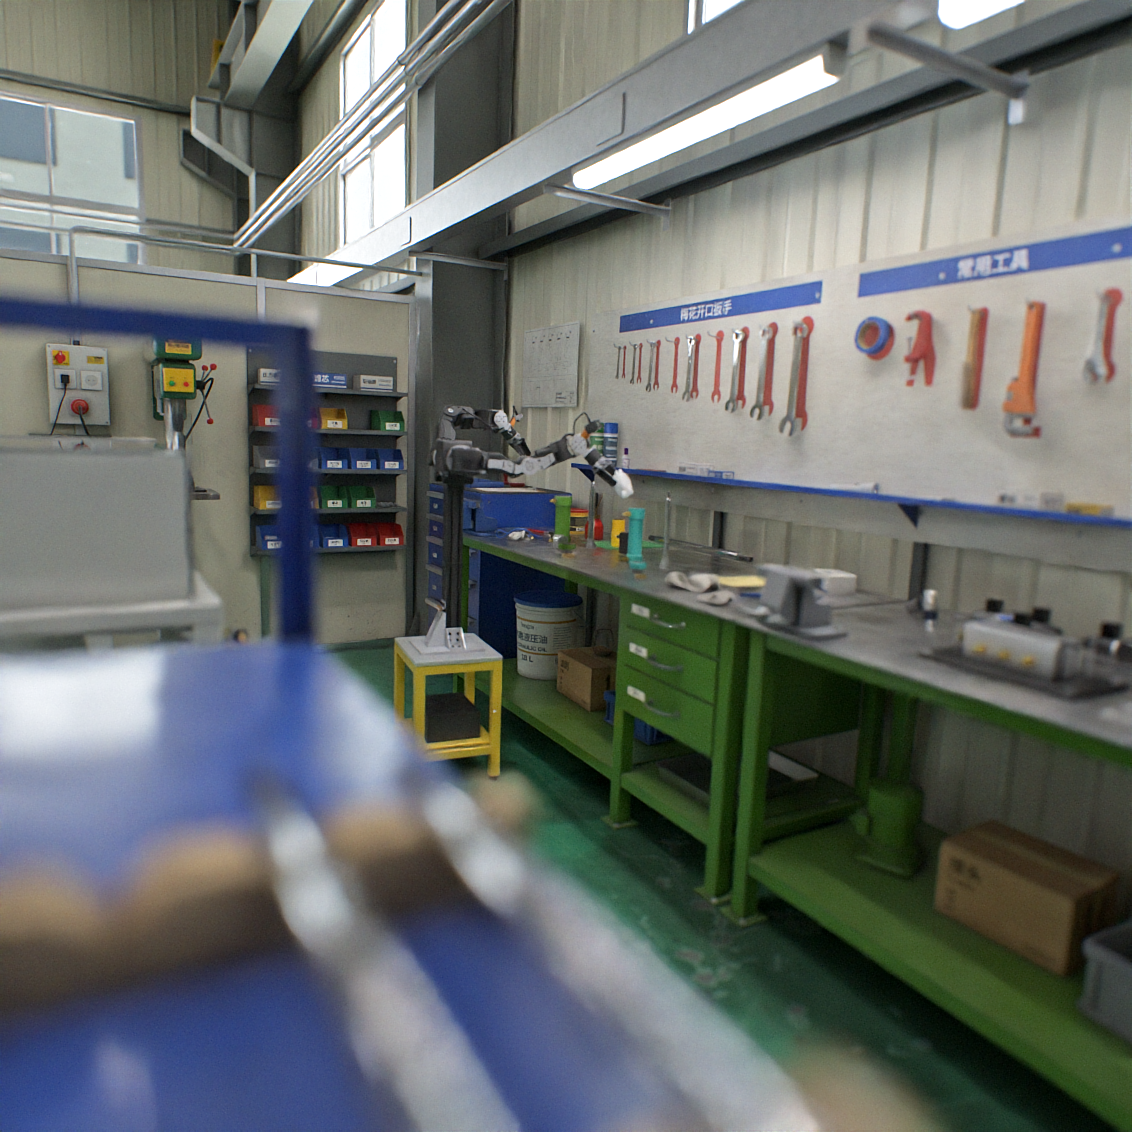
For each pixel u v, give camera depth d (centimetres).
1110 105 202.7
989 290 226.1
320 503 447.3
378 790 60.9
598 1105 33.2
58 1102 32.3
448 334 477.0
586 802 294.8
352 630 483.1
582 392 418.1
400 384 475.6
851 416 268.0
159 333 91.2
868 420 262.3
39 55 877.0
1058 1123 162.1
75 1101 32.4
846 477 270.8
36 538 161.4
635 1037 29.9
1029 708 151.9
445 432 321.4
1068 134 211.5
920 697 174.5
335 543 450.5
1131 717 148.2
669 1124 32.4
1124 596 204.0
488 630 411.5
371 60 674.3
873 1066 175.1
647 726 300.5
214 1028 36.5
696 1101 27.1
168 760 64.8
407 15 598.4
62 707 75.5
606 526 404.8
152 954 38.8
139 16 915.1
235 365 431.1
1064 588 217.1
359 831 44.2
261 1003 38.2
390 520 483.4
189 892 39.2
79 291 392.7
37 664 88.1
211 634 175.0
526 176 327.7
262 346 96.6
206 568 438.7
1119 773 207.4
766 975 203.4
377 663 456.3
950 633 210.4
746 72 220.6
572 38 412.4
